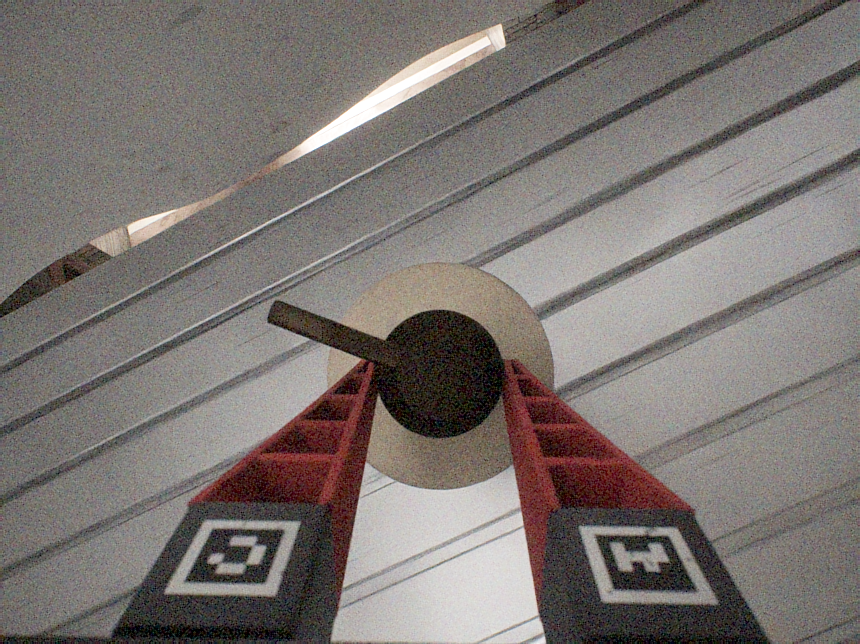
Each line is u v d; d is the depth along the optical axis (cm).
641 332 36.9
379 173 47.7
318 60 44.6
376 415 16.7
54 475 46.6
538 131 43.9
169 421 44.1
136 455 43.7
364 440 12.6
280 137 48.4
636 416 35.3
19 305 110.5
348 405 12.7
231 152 47.4
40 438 46.7
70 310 50.4
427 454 16.7
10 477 46.2
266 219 48.1
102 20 35.7
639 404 35.5
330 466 10.1
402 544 36.4
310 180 48.2
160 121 42.7
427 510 36.7
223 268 47.5
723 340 35.4
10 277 51.9
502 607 33.7
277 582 7.3
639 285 37.9
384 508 37.5
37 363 49.4
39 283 121.5
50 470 45.6
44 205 47.5
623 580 7.3
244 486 9.9
